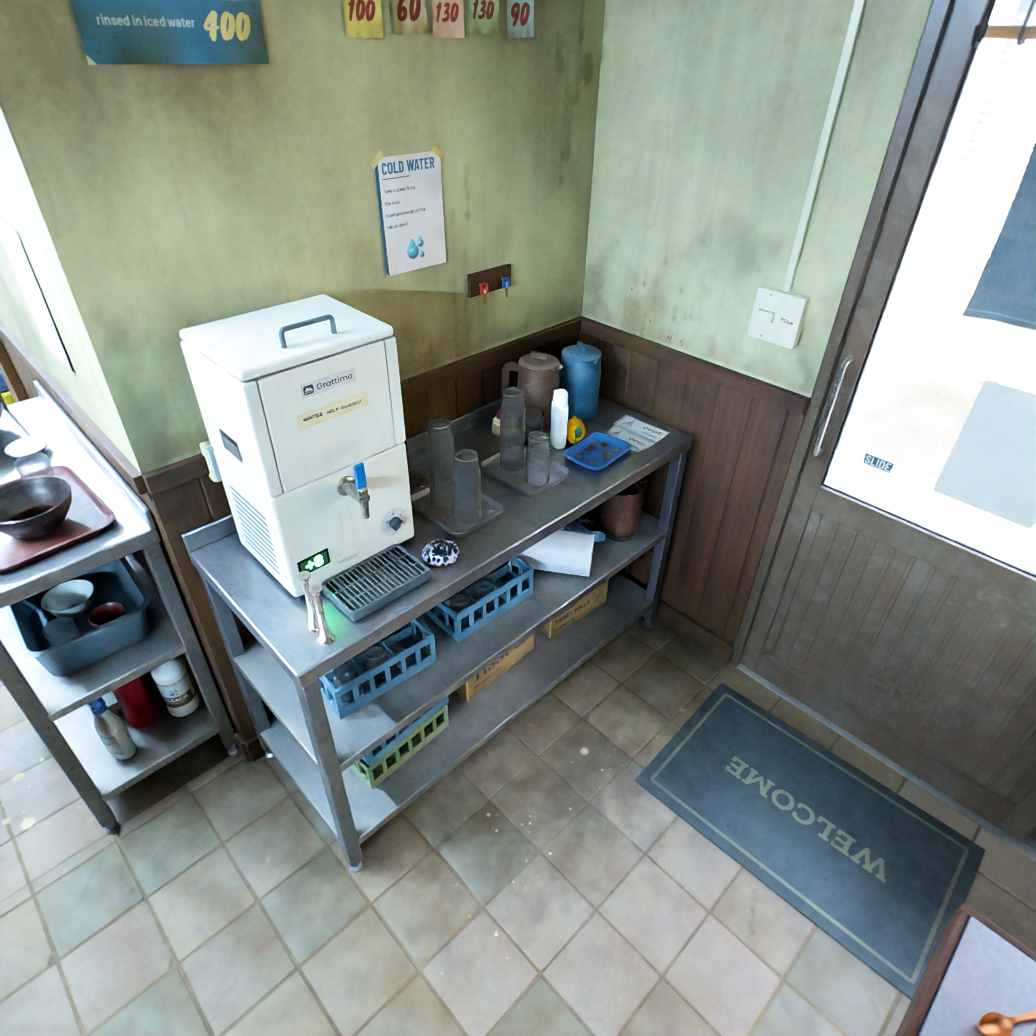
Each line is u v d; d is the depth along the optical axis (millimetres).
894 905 1671
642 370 2056
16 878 1697
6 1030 1444
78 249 1126
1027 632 1577
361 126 1373
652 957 1575
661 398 2045
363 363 1232
